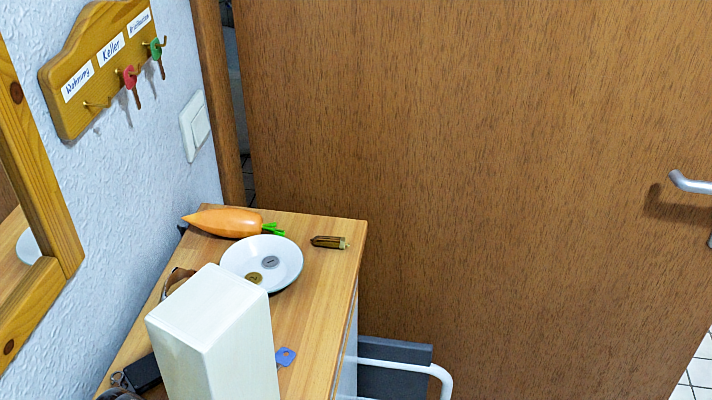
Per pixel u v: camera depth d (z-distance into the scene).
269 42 0.942
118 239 0.728
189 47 0.869
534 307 1.192
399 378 1.162
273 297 0.790
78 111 0.596
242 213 0.853
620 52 0.851
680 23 0.812
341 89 0.970
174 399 0.556
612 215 1.023
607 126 0.924
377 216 1.121
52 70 0.551
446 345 1.312
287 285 0.773
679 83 0.862
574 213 1.035
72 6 0.592
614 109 0.905
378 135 1.011
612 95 0.892
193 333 0.483
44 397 0.614
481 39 0.876
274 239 0.841
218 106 0.965
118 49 0.655
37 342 0.593
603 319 1.177
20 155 0.512
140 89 0.742
